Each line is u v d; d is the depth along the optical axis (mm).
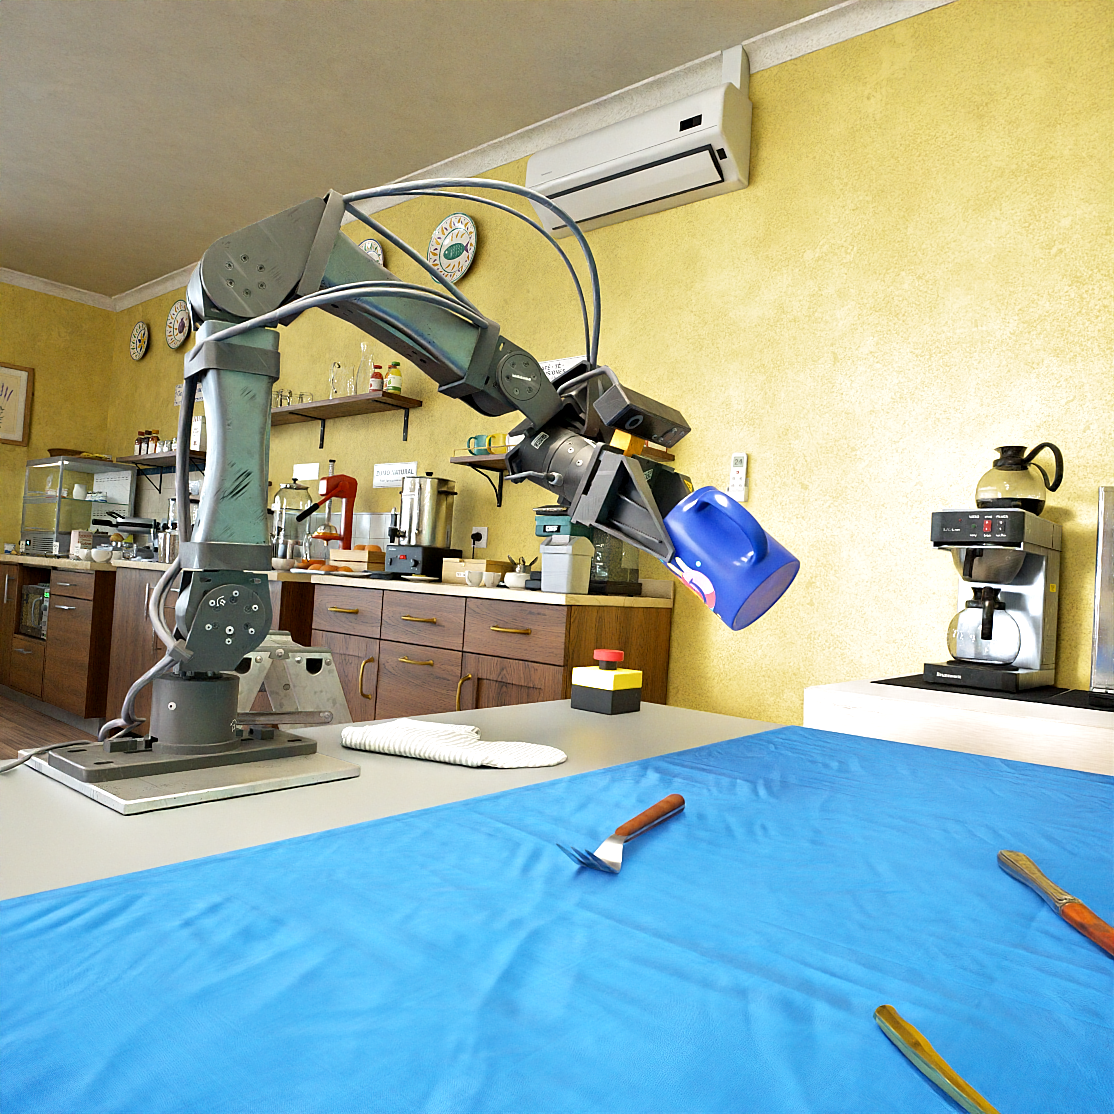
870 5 2447
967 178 2281
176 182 3961
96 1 2661
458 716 1006
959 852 571
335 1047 292
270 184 3931
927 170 2352
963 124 2295
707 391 2772
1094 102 2090
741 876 498
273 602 3214
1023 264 2178
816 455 2516
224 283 642
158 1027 296
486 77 2977
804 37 2597
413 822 565
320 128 3396
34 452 5541
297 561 4179
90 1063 271
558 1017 323
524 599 2457
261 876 448
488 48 2809
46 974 326
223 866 459
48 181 4015
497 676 2530
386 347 3885
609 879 479
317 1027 304
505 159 3442
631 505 740
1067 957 404
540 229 712
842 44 2537
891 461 2371
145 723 3848
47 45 2910
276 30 2772
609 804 644
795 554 2539
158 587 665
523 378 786
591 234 3134
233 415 652
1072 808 717
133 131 3494
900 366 2370
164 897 411
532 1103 267
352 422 4017
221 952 357
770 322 2640
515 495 3300
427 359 762
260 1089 265
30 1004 304
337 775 664
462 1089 272
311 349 4283
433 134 3395
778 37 2627
